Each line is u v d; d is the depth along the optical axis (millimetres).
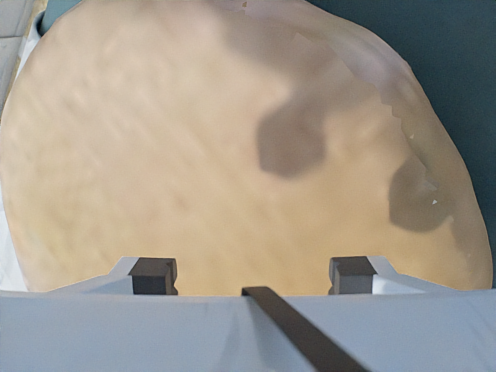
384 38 220
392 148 148
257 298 75
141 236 197
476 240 158
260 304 70
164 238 192
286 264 172
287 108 154
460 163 166
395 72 157
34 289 242
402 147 148
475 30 199
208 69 162
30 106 204
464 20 200
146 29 169
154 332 70
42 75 195
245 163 167
